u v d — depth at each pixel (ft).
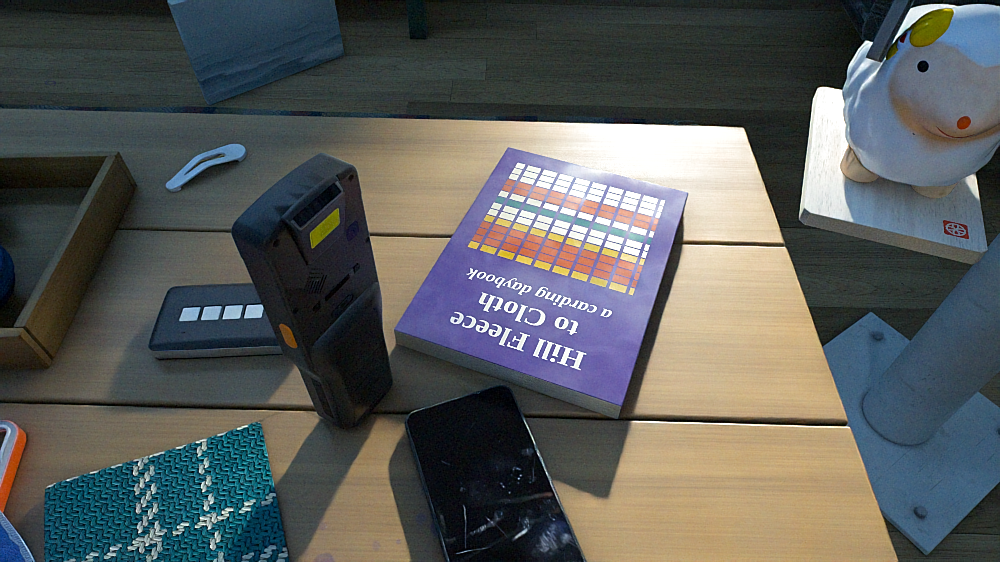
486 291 1.634
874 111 0.960
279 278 1.025
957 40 0.838
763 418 1.479
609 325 1.570
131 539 1.271
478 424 1.424
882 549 1.291
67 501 1.316
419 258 1.785
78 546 1.261
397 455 1.409
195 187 1.963
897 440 4.034
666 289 1.723
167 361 1.559
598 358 1.507
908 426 3.911
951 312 3.387
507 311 1.594
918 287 4.961
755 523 1.322
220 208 1.905
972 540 3.725
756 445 1.434
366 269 1.243
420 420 1.429
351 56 6.997
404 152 2.083
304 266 1.068
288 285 1.051
